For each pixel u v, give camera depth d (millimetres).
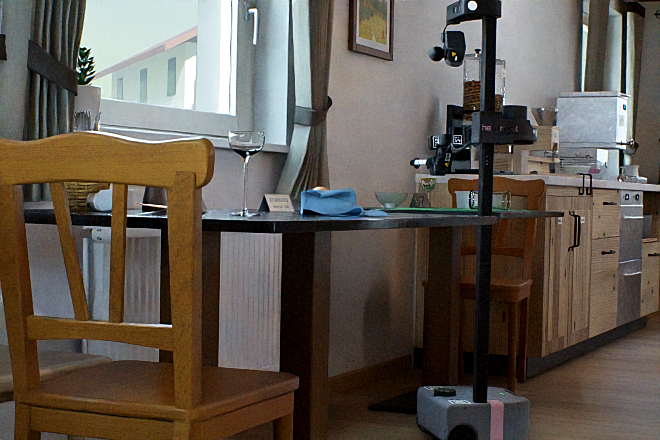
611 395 4699
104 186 2570
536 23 6899
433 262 4350
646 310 7002
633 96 8773
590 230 5730
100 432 1894
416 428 3959
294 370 2932
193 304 1803
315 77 4168
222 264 3676
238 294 3769
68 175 1834
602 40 7805
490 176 3565
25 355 1928
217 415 1890
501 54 6340
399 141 5135
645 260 6928
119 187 1814
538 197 4939
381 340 5028
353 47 4640
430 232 4355
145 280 3303
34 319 1920
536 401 4531
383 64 4960
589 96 7026
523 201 5073
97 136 1804
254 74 4276
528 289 4848
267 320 3932
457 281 4375
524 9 6684
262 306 3899
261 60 4265
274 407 2092
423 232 5293
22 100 2848
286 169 4127
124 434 1879
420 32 5313
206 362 2476
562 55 7416
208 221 2076
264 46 4259
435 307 4349
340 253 4646
